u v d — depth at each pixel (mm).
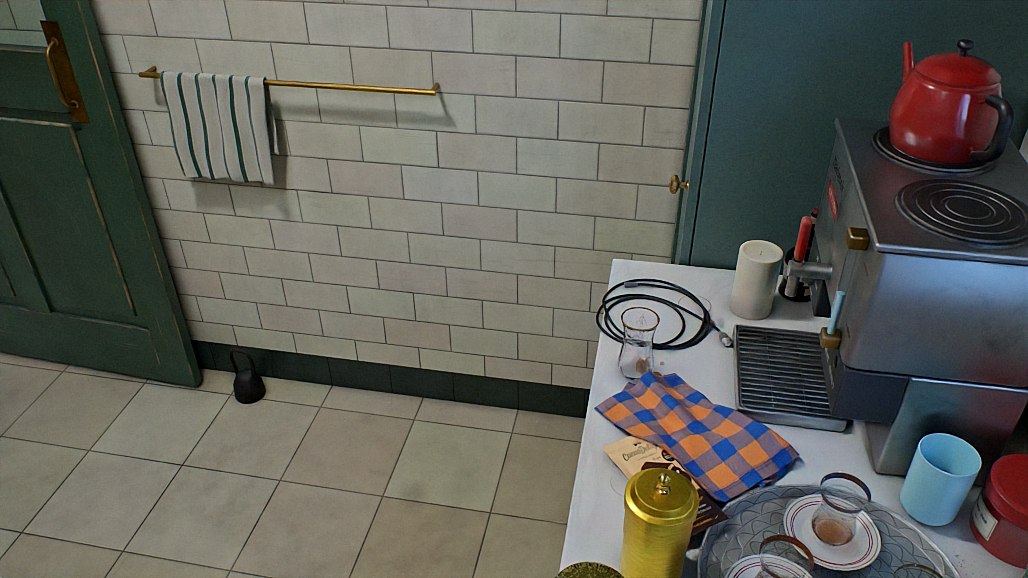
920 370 964
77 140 2122
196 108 2017
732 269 1474
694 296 1393
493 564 2030
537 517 2148
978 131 983
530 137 1954
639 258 2089
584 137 1927
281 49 1948
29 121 2121
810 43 1223
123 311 2450
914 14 1171
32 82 2035
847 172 1062
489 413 2470
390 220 2172
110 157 2111
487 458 2321
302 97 2011
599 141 1925
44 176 2215
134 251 2286
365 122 2017
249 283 2399
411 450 2349
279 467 2300
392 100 1969
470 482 2248
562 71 1845
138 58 2037
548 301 2224
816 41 1219
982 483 1045
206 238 2332
